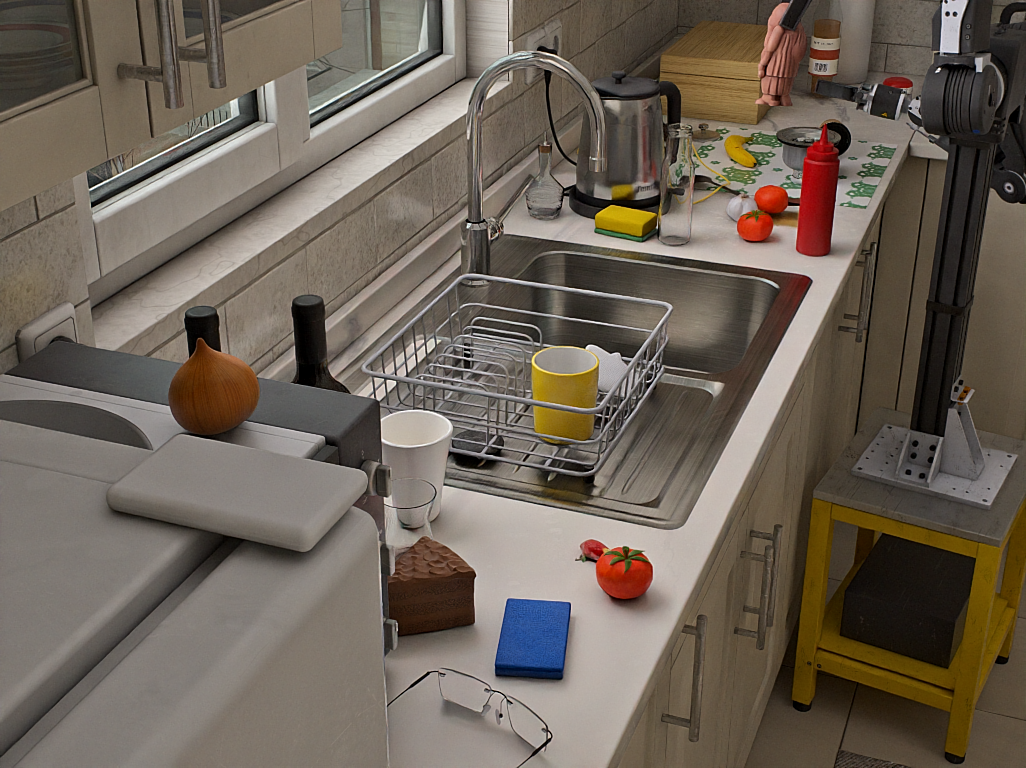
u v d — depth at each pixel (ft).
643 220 7.840
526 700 4.412
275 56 3.726
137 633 1.947
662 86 8.224
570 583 4.968
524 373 5.974
